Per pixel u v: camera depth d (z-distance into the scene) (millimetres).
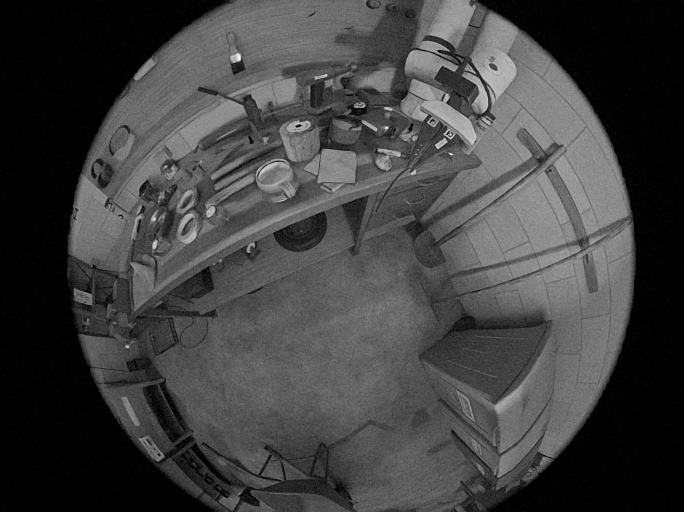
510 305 762
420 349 1164
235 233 388
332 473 733
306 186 438
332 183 442
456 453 790
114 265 418
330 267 1297
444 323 1231
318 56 375
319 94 400
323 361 1101
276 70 372
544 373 281
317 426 927
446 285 1321
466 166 554
